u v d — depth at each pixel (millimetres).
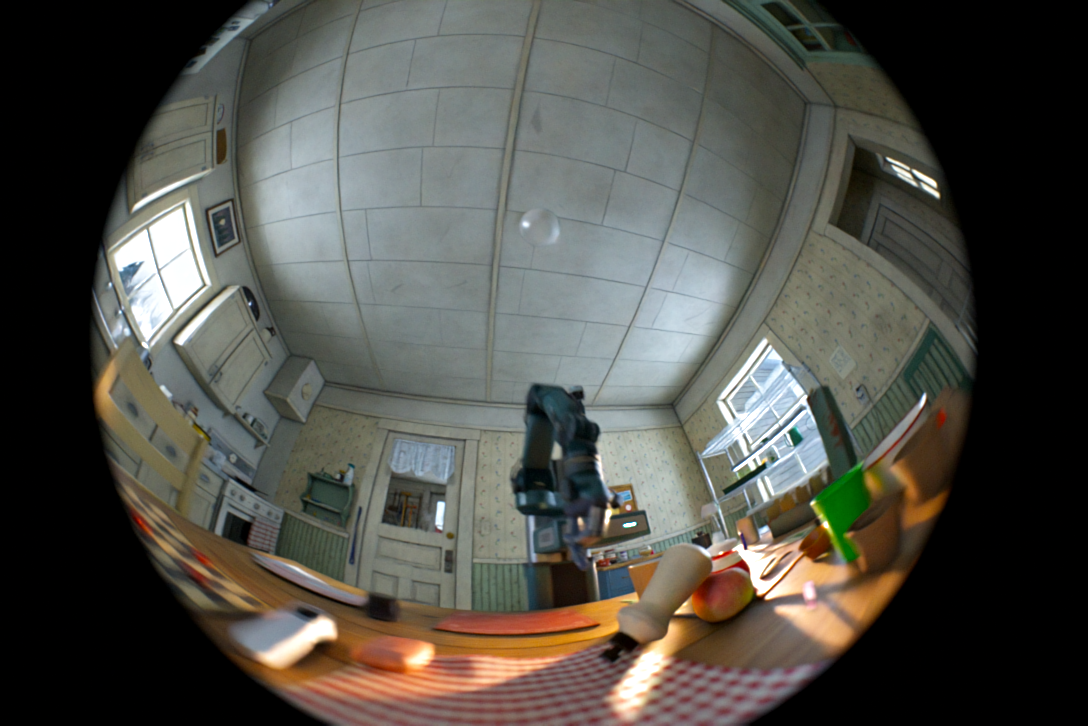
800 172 1021
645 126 1111
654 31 608
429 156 1198
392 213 1401
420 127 1064
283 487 1334
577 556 256
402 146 1124
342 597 204
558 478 790
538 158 1273
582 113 1082
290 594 112
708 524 1735
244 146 656
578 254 1705
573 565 547
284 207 1158
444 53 747
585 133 1168
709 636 85
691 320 2138
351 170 1146
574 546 272
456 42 704
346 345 2094
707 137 1095
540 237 1419
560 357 2339
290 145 864
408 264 1657
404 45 643
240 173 792
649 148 1209
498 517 1776
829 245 939
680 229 1574
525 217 1373
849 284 802
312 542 1089
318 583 217
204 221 616
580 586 493
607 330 2161
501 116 1085
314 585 194
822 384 1049
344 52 529
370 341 2084
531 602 442
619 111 1060
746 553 356
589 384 2619
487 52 783
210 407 857
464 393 2606
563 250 1682
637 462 2352
